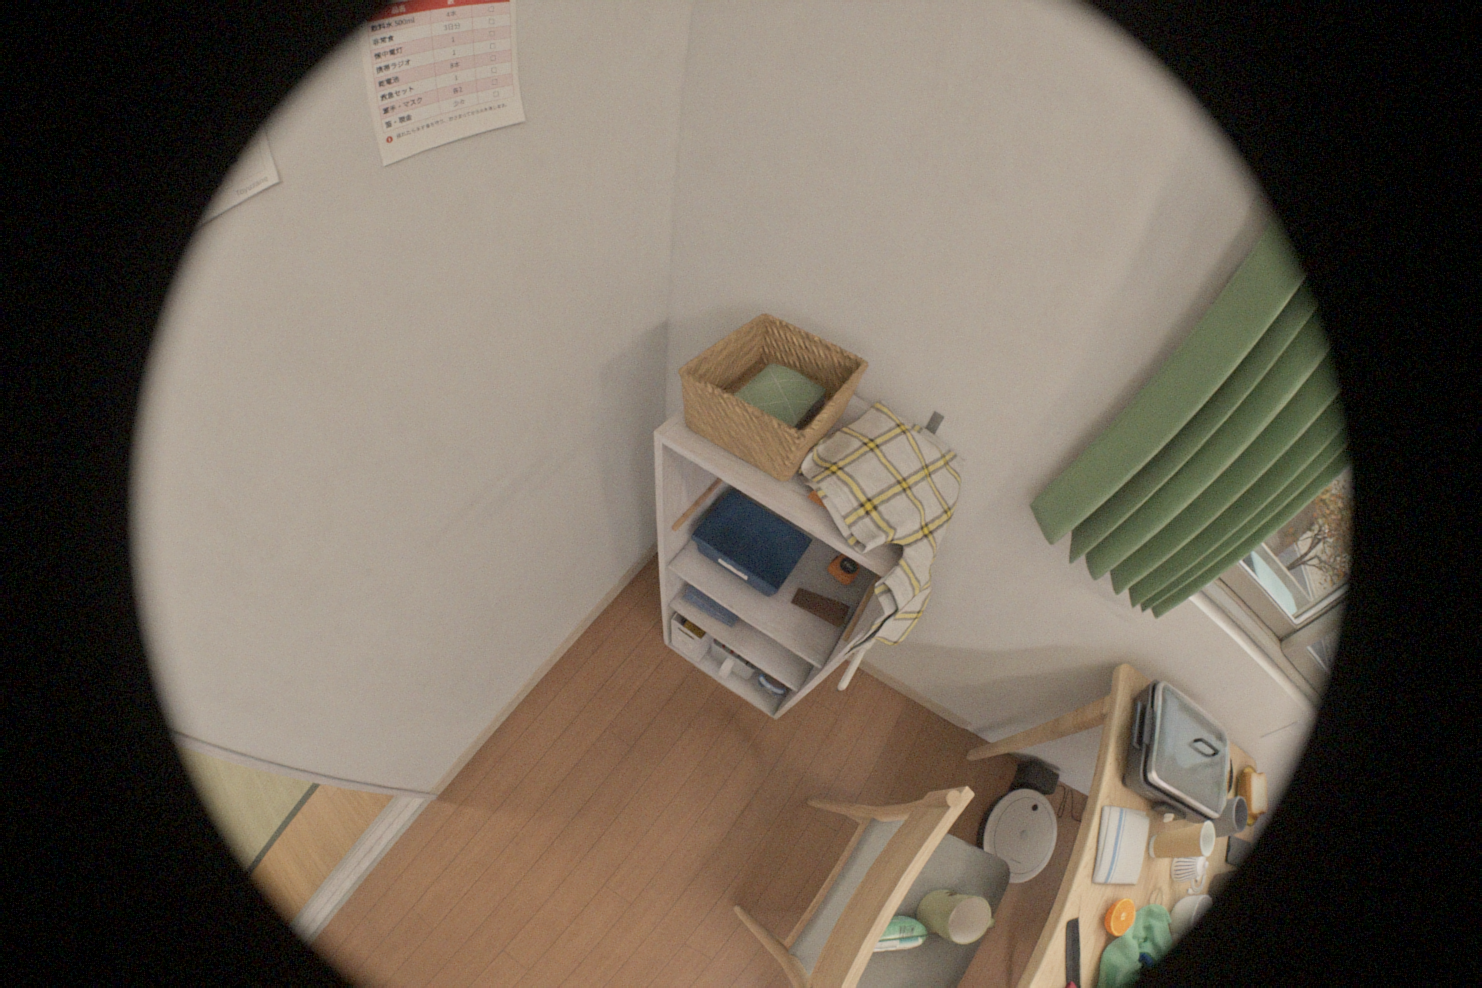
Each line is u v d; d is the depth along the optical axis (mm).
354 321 338
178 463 196
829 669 807
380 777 676
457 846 850
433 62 220
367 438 428
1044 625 804
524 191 431
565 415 771
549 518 891
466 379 533
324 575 435
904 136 417
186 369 177
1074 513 546
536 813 967
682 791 1077
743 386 699
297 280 252
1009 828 978
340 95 171
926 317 583
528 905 798
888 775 1156
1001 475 672
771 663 1037
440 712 817
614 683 1238
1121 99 226
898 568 519
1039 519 620
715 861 966
